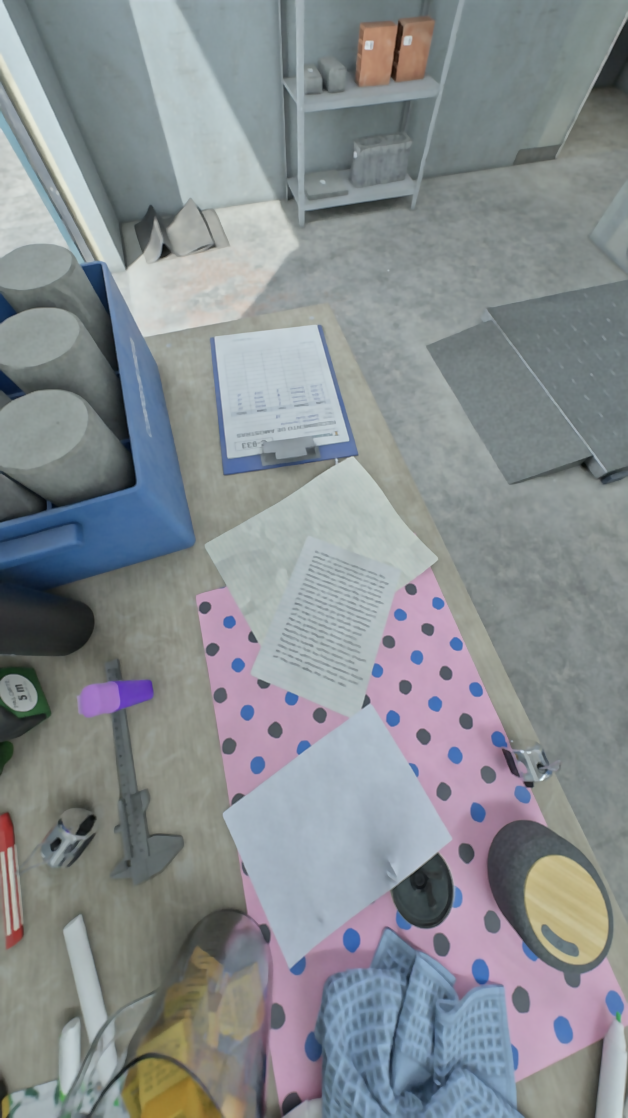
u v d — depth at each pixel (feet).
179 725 1.272
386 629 1.411
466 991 1.004
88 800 1.180
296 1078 0.939
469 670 1.352
